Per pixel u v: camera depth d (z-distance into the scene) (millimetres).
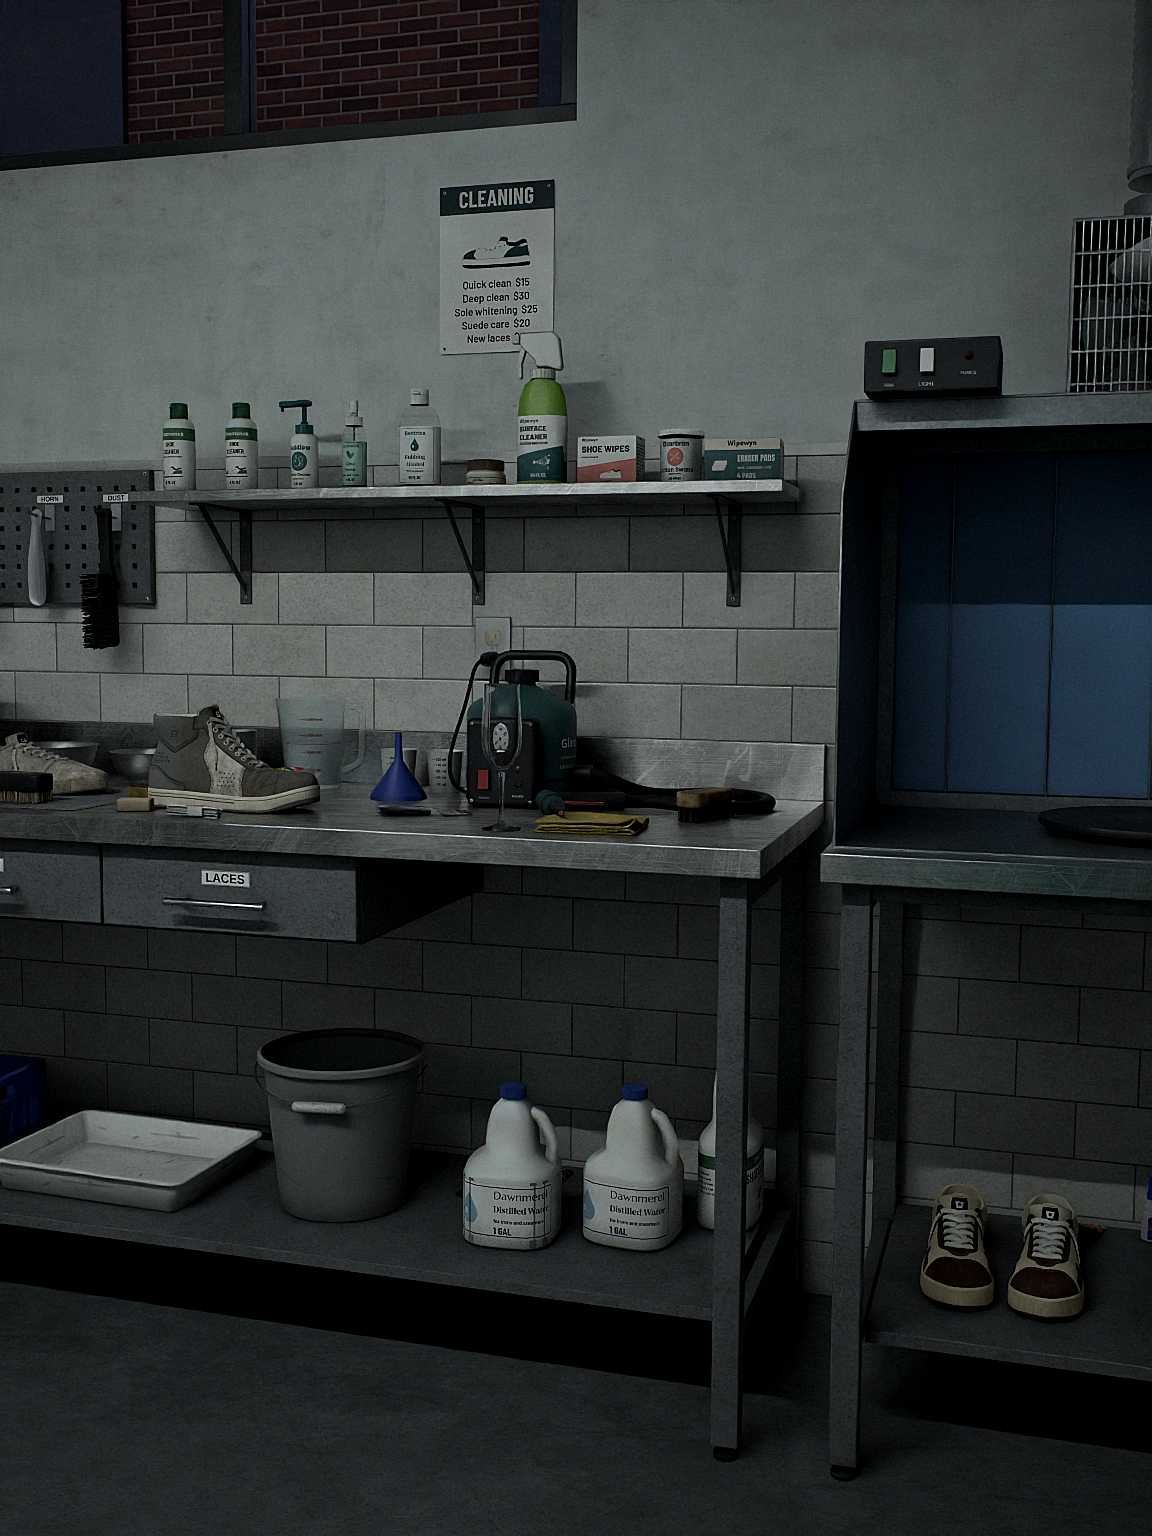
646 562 2798
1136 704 2509
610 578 2819
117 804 2482
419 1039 3003
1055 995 2656
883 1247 2595
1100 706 2525
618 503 2771
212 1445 2284
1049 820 2250
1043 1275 2293
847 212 2656
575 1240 2550
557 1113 2934
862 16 2623
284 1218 2633
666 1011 2856
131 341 3066
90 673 3145
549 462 2663
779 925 2783
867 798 2523
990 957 2682
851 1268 2172
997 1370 2537
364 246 2911
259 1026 3101
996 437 2532
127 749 3011
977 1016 2696
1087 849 2126
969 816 2491
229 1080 3130
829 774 2735
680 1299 2329
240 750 2514
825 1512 2125
